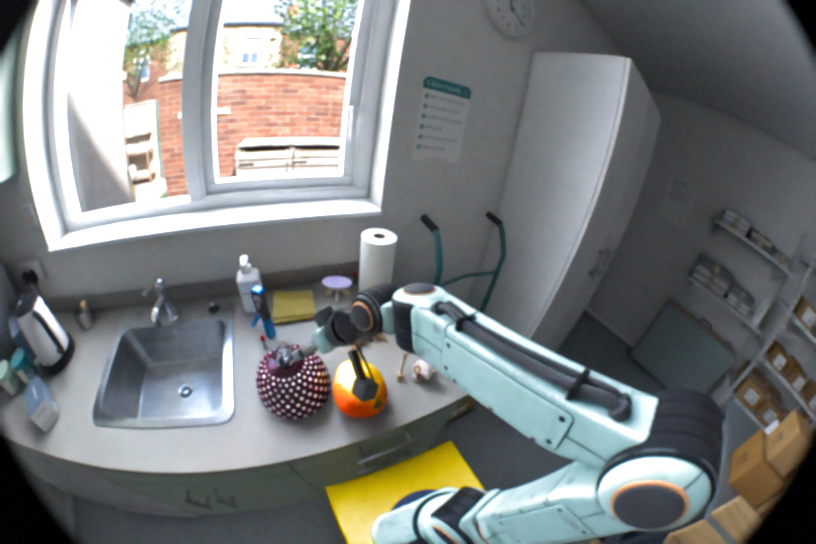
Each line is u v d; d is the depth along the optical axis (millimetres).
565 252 900
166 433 297
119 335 432
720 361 925
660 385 1416
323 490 662
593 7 789
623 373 1601
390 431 478
